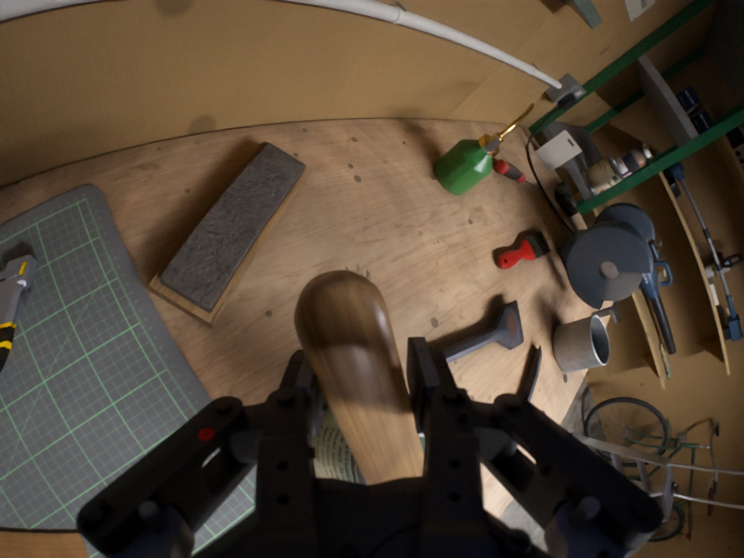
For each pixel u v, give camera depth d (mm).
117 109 240
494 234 571
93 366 213
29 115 171
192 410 246
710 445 1164
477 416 88
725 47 533
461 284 474
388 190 468
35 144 200
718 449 1323
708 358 1389
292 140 413
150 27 185
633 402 1642
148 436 217
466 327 448
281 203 344
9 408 155
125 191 278
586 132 1348
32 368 180
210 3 197
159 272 255
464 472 58
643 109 1357
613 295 548
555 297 618
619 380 1999
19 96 149
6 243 191
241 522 52
